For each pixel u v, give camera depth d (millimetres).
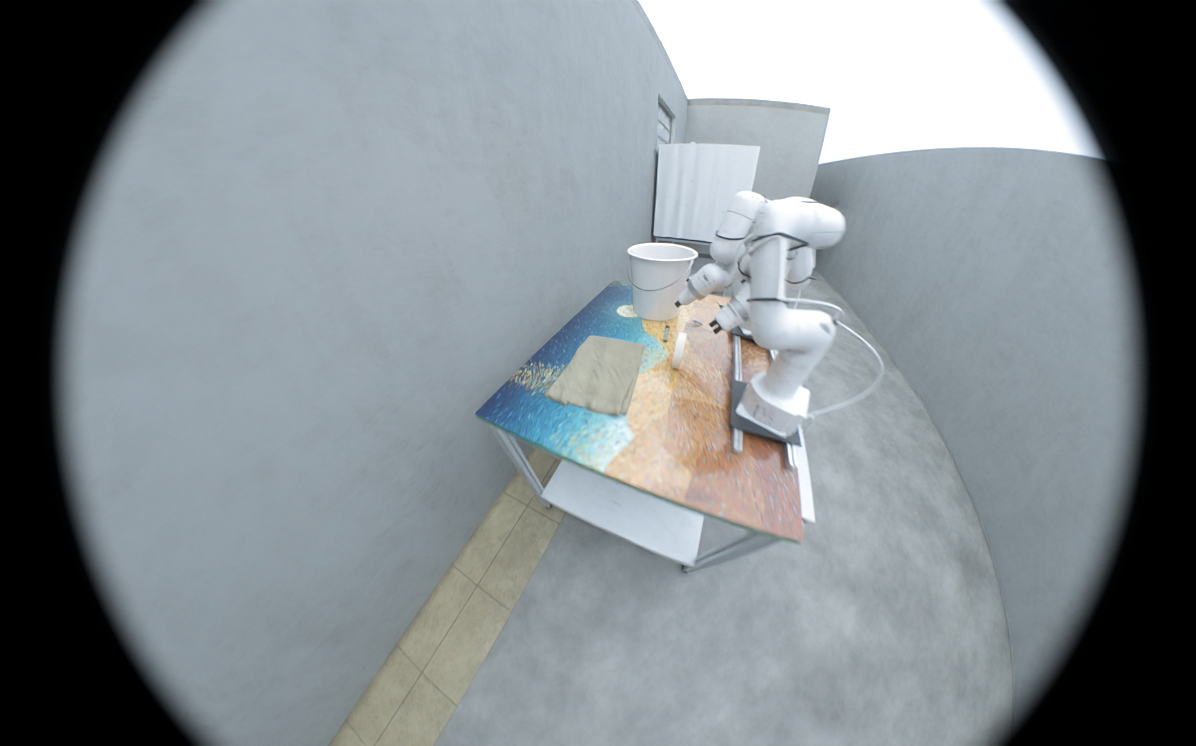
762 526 377
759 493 424
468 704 549
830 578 797
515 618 818
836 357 2028
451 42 394
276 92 169
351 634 499
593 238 1530
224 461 251
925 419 1346
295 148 253
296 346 375
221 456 246
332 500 484
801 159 2953
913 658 413
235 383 270
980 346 950
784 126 2760
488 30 451
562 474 1118
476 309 845
